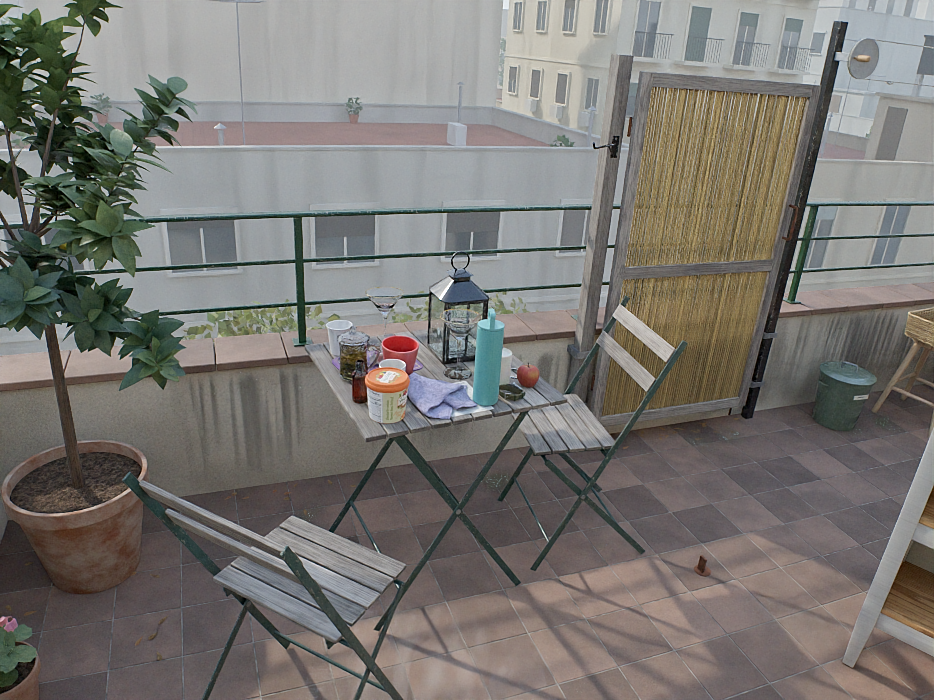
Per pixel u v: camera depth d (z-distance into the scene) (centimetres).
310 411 269.0
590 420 241.4
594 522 265.9
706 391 323.0
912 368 390.0
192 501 262.3
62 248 167.9
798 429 341.3
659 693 195.5
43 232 174.6
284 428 268.1
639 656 207.5
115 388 239.0
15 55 185.3
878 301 357.2
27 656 162.3
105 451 231.8
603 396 300.9
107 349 174.4
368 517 260.7
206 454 261.3
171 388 246.1
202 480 265.1
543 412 245.7
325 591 160.5
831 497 289.1
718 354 316.0
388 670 197.9
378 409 179.0
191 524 142.6
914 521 182.0
